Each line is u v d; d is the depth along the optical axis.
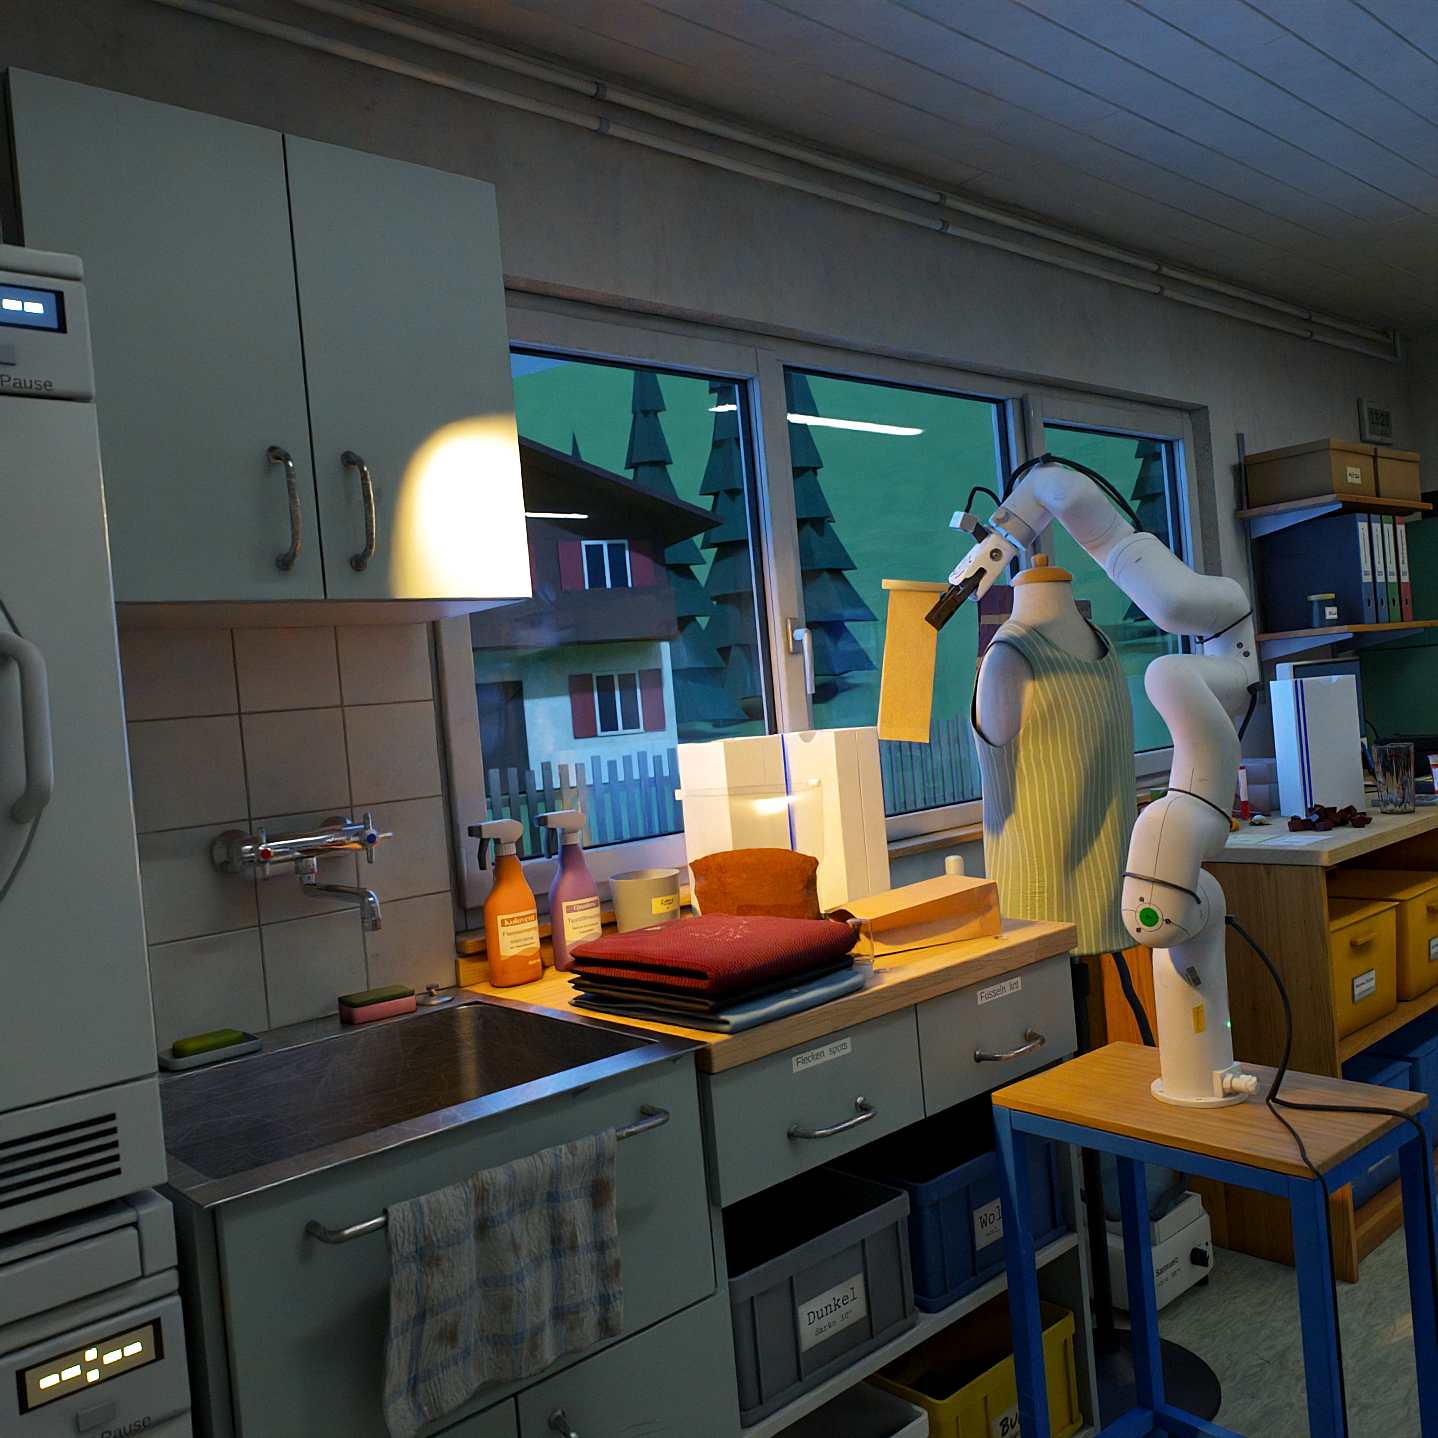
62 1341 1.061
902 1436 1.757
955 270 2.919
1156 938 1.646
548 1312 1.298
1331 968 2.591
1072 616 2.252
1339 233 3.484
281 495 1.496
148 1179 1.119
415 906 1.936
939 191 2.893
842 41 2.224
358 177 1.582
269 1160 1.646
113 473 1.372
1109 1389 2.235
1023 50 2.313
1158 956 1.735
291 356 1.513
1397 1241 2.763
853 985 1.692
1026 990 1.958
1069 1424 2.027
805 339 2.641
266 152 1.505
